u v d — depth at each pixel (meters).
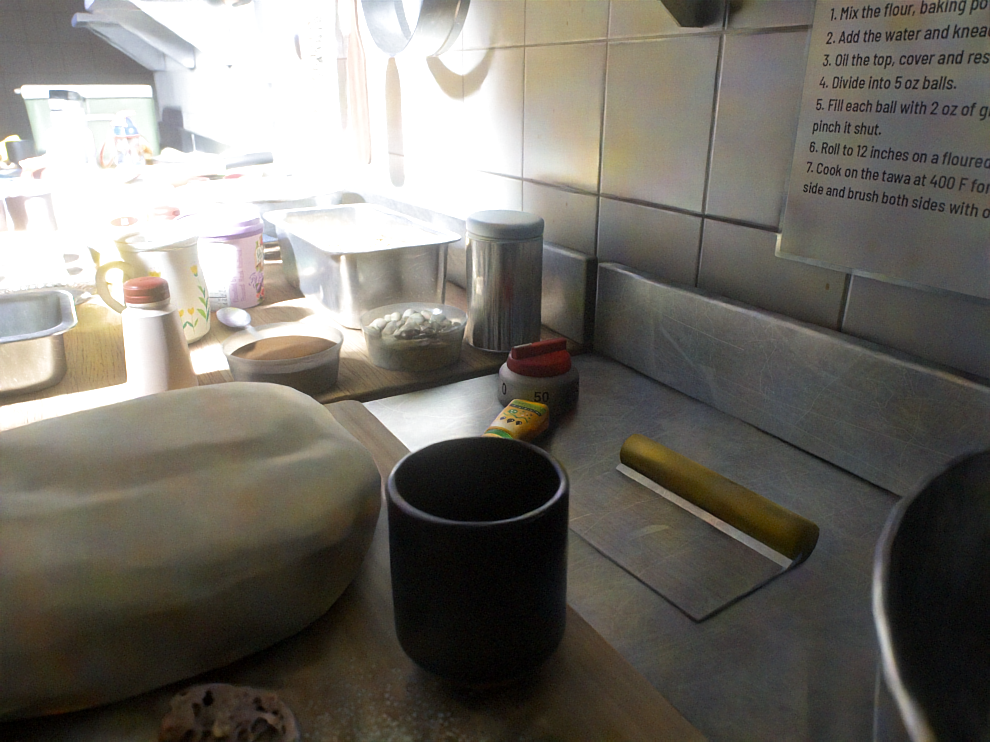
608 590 0.429
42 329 0.799
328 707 0.324
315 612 0.363
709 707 0.349
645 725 0.315
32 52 3.938
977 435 0.468
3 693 0.292
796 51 0.552
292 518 0.359
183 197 1.141
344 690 0.334
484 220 0.763
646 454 0.536
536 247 0.775
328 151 1.504
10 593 0.298
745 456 0.582
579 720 0.318
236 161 1.553
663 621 0.405
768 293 0.617
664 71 0.670
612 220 0.773
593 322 0.823
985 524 0.286
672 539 0.472
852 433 0.546
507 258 0.763
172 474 0.372
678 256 0.700
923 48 0.467
